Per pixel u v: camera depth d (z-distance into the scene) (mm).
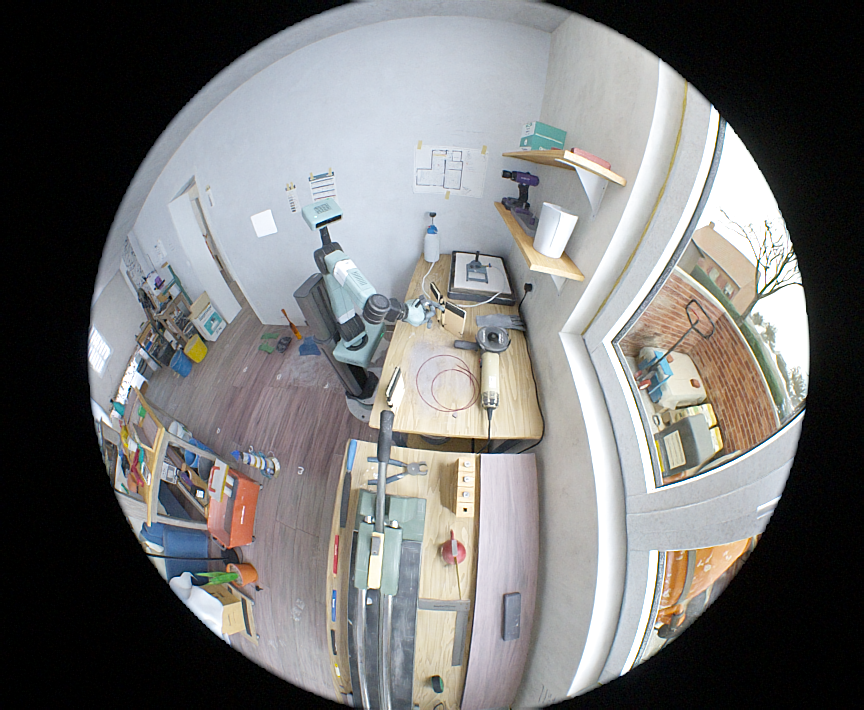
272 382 1527
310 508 983
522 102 498
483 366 718
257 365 1613
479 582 369
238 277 1384
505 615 273
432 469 622
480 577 380
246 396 1392
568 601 226
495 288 1001
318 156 729
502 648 183
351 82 372
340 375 1172
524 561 407
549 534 456
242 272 1345
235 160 506
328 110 493
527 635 211
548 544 439
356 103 499
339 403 1501
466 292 1010
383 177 908
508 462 615
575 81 200
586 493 372
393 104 542
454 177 914
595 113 228
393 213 1103
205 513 502
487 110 571
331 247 580
